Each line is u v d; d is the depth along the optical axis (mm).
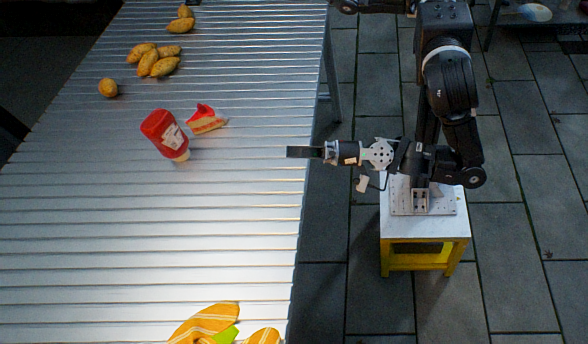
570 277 1613
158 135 924
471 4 2901
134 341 763
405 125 2168
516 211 1814
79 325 794
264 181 1006
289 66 1289
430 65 697
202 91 1218
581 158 2003
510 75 2420
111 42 1388
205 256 871
